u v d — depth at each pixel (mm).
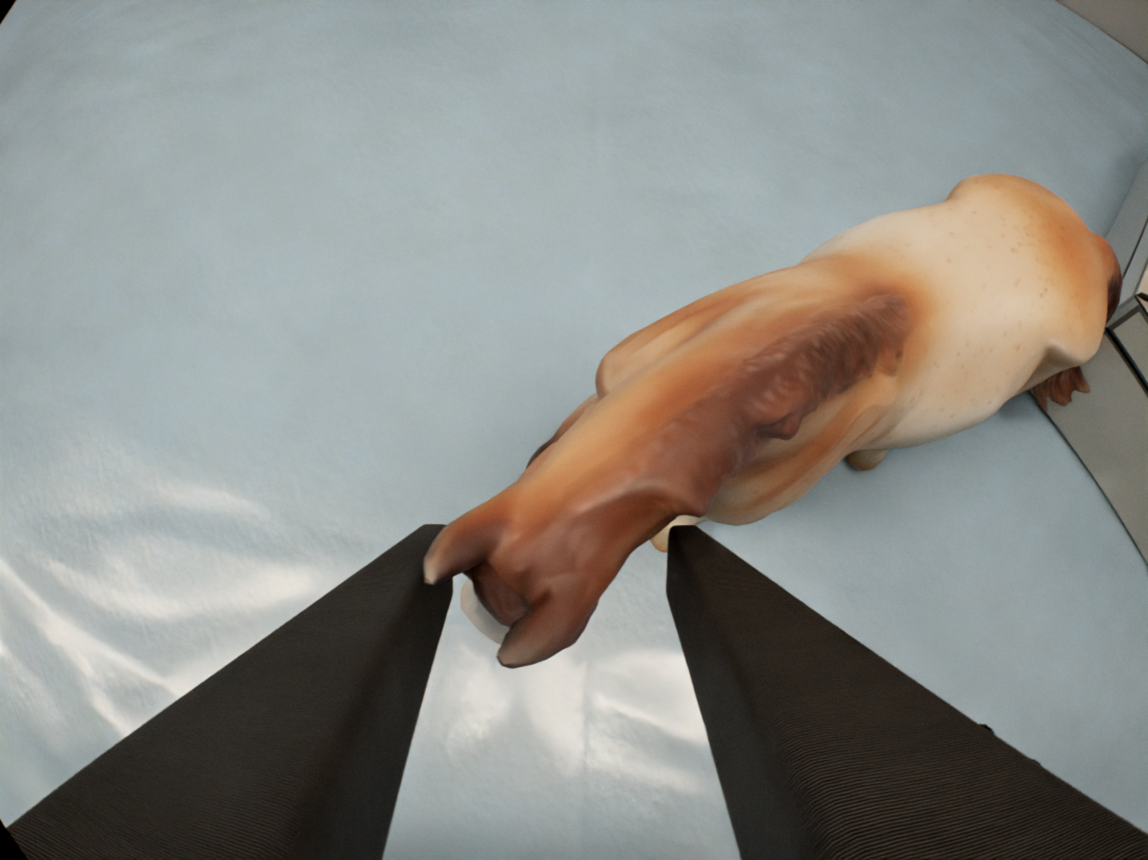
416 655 79
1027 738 238
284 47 281
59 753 180
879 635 242
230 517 222
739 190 289
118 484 217
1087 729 242
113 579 208
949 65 343
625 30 309
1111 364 237
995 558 258
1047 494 271
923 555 254
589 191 278
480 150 277
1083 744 240
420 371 246
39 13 278
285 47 281
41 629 195
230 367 236
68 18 278
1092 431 263
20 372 220
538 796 211
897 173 308
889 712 53
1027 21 386
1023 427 278
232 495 224
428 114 279
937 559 254
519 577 86
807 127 307
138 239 244
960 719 51
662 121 294
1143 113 391
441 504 234
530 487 90
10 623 191
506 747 214
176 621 208
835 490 256
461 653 221
